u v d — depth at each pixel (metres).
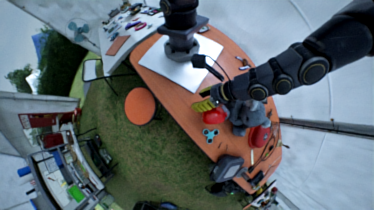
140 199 1.165
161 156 1.129
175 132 1.118
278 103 0.353
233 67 0.373
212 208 1.170
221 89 0.177
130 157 1.133
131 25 0.335
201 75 0.363
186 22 0.147
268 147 0.381
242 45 0.358
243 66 0.372
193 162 1.130
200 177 1.133
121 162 1.137
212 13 0.264
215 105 0.201
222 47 0.359
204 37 0.358
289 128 0.277
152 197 1.140
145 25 0.355
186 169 1.133
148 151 1.128
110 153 1.135
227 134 0.379
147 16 0.362
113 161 1.139
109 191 1.184
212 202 1.147
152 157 1.130
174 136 1.108
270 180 0.815
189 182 1.139
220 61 0.373
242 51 0.370
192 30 0.181
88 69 0.398
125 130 1.124
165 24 0.168
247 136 0.379
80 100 1.103
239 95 0.145
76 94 1.112
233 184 0.802
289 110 0.249
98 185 0.402
